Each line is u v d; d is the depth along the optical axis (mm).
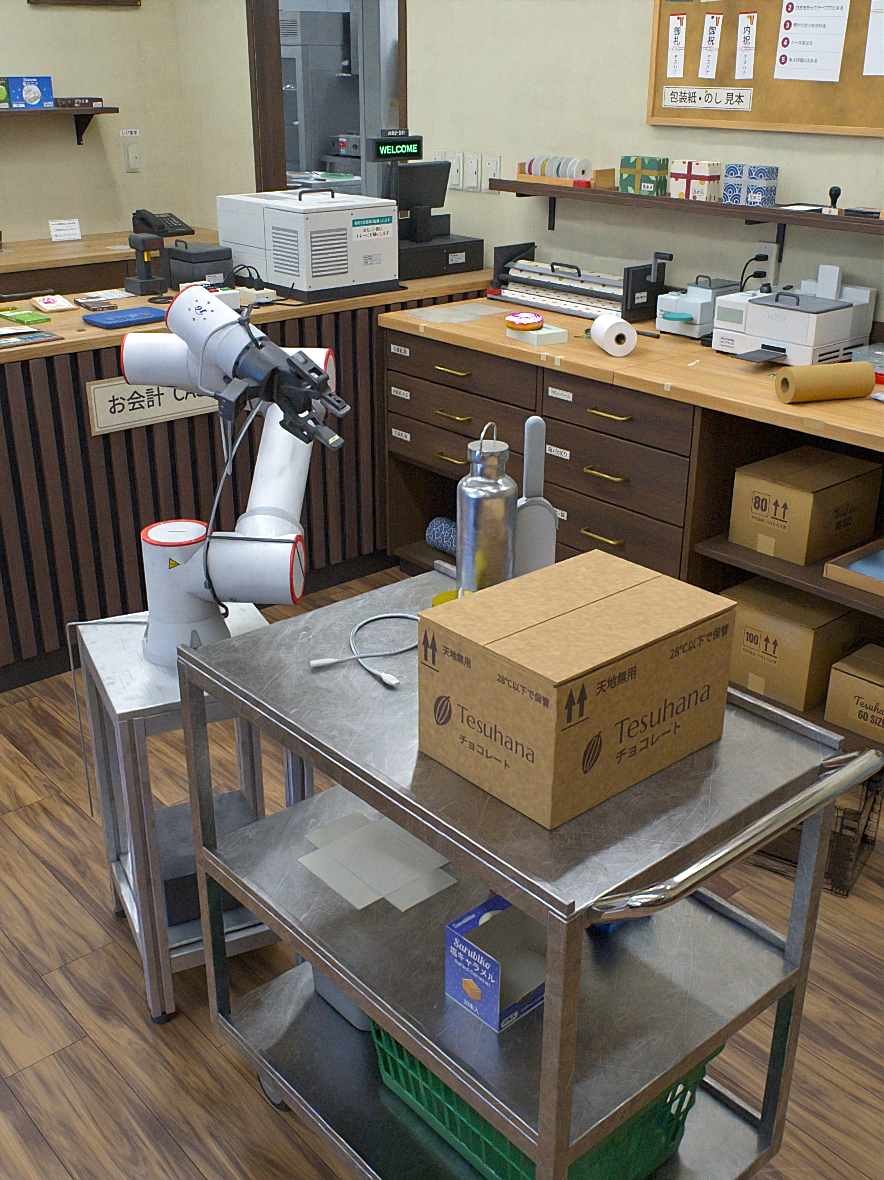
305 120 9209
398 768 1416
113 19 5002
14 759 2939
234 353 1707
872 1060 2069
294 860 1782
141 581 3421
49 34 4854
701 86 3319
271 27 4824
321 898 1702
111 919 2397
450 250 3965
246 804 2322
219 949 1873
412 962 1583
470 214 4141
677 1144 1678
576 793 1314
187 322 1733
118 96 5114
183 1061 2060
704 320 3296
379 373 3736
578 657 1281
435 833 1308
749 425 2999
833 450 3287
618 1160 1676
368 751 1450
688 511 2959
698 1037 1464
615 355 3134
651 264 3505
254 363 1699
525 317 3261
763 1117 1701
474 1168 1667
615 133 3593
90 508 3246
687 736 1429
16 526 3106
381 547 3964
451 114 4084
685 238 3504
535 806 1311
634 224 3629
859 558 2889
